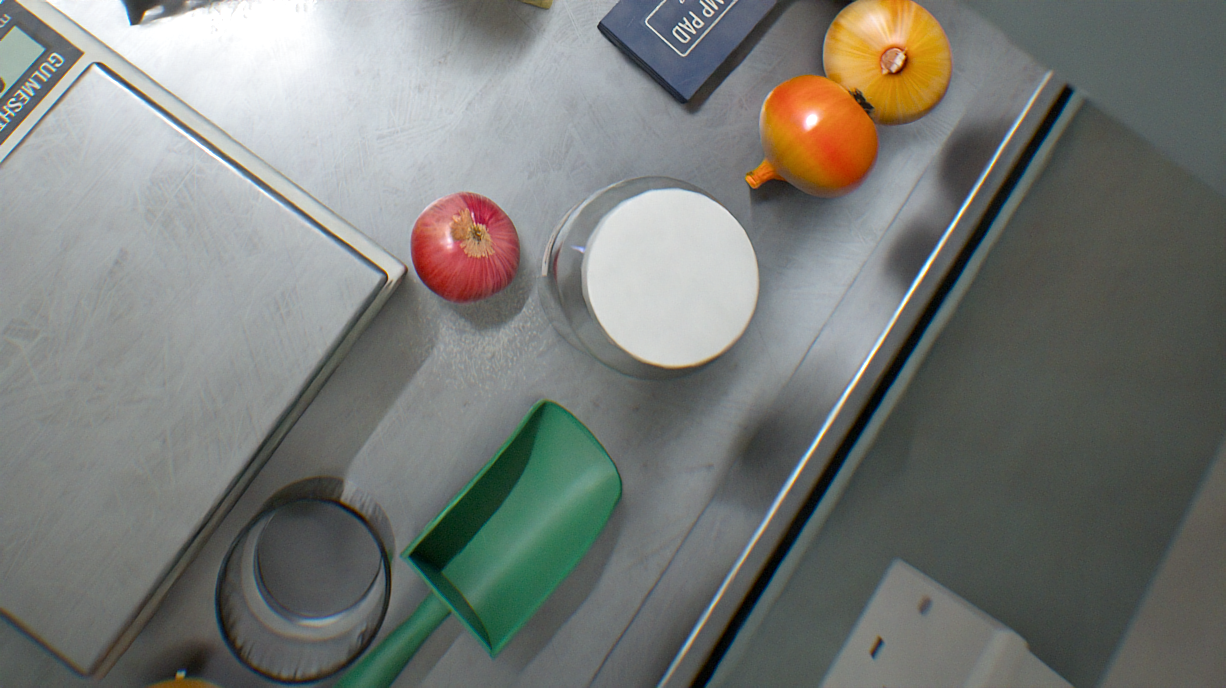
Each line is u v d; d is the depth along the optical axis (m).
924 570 0.448
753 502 0.569
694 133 0.684
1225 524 0.327
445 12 0.686
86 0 0.662
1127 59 0.116
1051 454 0.427
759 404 0.645
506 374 0.633
